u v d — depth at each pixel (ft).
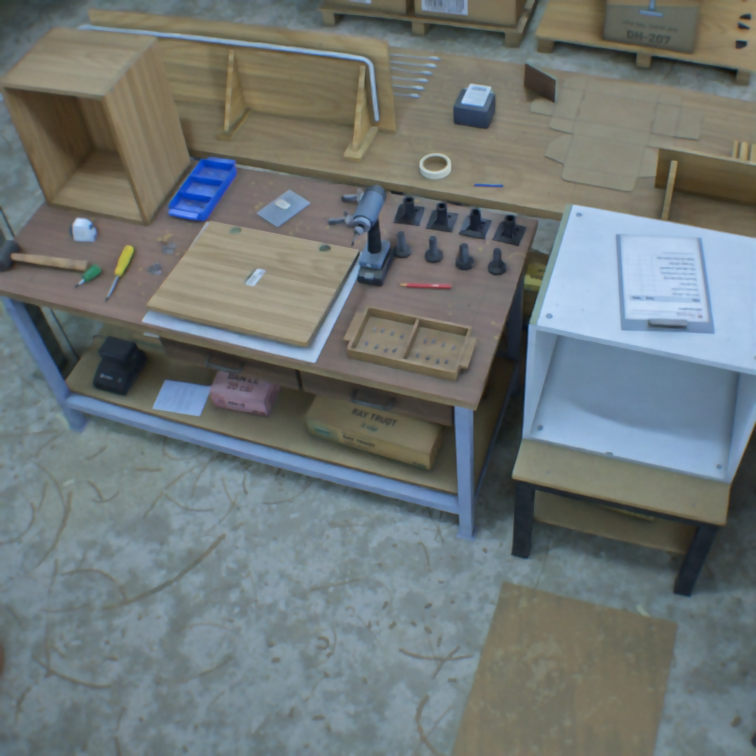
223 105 10.808
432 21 16.047
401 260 8.913
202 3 17.567
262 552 9.760
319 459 9.805
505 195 9.568
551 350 9.045
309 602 9.354
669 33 14.940
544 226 12.924
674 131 10.162
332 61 9.852
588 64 15.543
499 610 9.196
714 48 15.184
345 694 8.679
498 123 10.384
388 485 9.590
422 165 9.827
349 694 8.678
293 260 8.835
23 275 9.018
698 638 8.874
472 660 8.866
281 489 10.282
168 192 9.664
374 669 8.844
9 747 8.304
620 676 8.653
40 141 9.286
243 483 10.351
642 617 9.054
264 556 9.727
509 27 15.799
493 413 10.071
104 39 8.867
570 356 9.216
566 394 8.908
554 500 9.391
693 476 8.288
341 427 9.637
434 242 8.742
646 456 8.393
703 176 8.901
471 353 7.967
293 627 9.172
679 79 15.173
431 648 8.970
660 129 10.193
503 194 9.580
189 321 8.490
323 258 8.849
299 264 8.791
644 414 8.705
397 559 9.651
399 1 16.068
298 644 9.046
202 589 9.482
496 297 8.541
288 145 10.288
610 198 9.474
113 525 10.025
